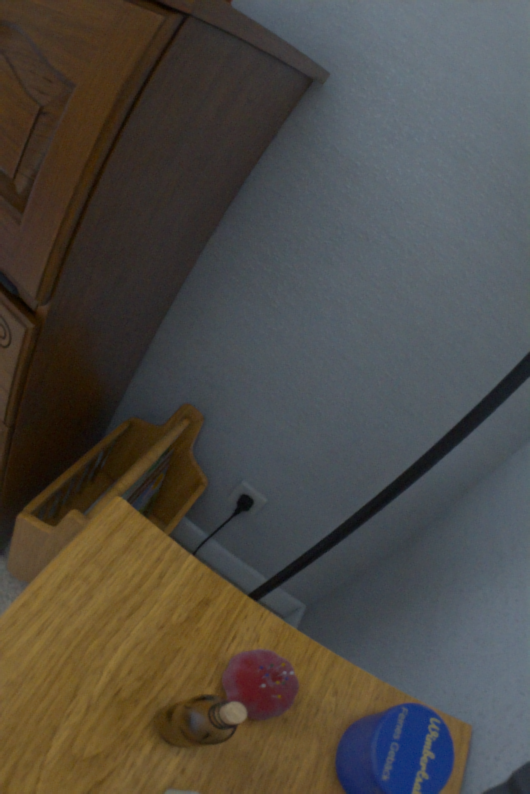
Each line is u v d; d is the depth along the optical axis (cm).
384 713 33.6
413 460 95.2
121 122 40.1
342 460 101.0
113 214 51.8
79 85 38.0
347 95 70.8
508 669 46.5
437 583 78.6
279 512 113.2
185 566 40.7
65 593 32.2
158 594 37.1
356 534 108.2
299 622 119.8
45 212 45.4
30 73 39.6
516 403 82.8
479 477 91.6
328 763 31.7
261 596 81.7
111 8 33.4
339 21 64.8
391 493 63.0
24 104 40.8
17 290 51.3
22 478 82.6
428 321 82.9
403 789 27.3
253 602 41.8
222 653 36.1
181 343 102.7
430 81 65.0
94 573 35.0
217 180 71.1
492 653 51.7
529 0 51.1
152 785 23.7
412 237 77.8
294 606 125.0
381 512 103.2
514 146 64.9
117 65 36.0
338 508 106.7
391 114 69.9
